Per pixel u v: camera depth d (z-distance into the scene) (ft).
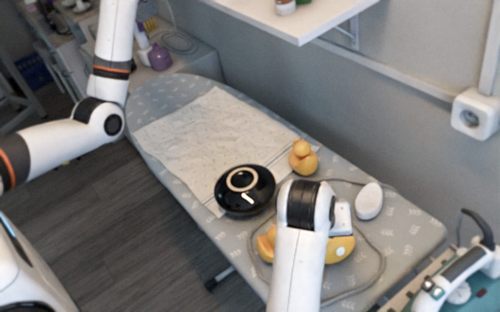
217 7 3.174
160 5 6.555
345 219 2.193
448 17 2.550
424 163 3.445
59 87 11.525
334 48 3.537
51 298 1.600
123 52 2.903
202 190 3.625
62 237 7.790
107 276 6.954
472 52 2.543
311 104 4.414
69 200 8.475
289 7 2.726
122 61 2.914
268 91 5.076
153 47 5.405
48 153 2.618
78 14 6.758
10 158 2.444
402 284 4.901
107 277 6.939
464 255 2.242
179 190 3.695
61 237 7.795
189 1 5.568
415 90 3.093
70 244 7.625
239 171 3.372
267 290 2.844
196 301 6.295
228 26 5.025
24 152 2.507
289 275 1.887
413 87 3.093
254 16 2.844
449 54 2.685
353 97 3.754
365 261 2.848
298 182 1.942
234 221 3.323
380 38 3.102
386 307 2.667
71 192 8.636
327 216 1.886
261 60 4.801
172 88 4.914
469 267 2.193
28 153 2.522
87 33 6.874
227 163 3.807
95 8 6.793
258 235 3.181
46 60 10.400
